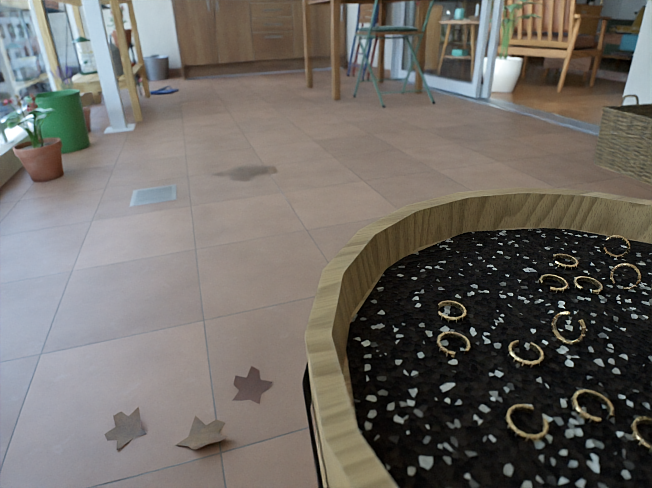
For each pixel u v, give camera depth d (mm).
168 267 966
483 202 387
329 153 1753
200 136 2085
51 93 1939
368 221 1159
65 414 597
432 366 241
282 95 3175
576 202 386
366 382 234
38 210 1296
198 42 4199
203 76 4428
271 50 4469
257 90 3456
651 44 1622
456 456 190
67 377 663
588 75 4192
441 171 1521
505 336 261
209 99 3121
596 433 194
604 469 178
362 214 1201
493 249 362
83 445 551
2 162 1561
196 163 1681
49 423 582
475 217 391
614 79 3933
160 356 706
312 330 224
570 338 258
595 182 1400
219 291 876
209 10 4058
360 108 2629
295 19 4396
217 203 1301
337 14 2640
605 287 305
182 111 2720
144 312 816
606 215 380
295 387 641
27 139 1849
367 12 3707
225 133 2124
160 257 1009
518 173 1490
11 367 682
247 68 4536
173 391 637
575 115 2393
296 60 4665
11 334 759
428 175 1485
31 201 1369
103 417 593
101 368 681
